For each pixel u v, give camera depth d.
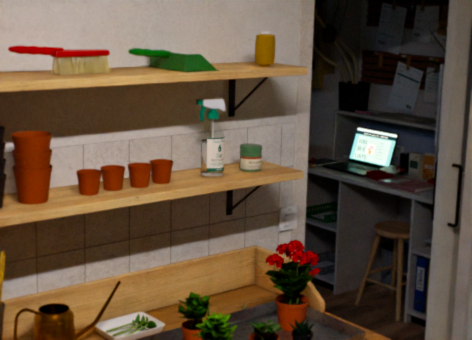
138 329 2.435
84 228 2.463
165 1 2.509
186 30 2.575
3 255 2.191
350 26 5.747
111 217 2.514
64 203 2.203
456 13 3.517
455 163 3.689
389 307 5.267
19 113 2.276
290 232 3.000
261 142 2.841
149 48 2.502
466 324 3.799
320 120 5.948
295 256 2.430
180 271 2.687
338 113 5.747
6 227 2.305
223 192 2.772
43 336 2.270
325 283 5.576
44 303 2.395
